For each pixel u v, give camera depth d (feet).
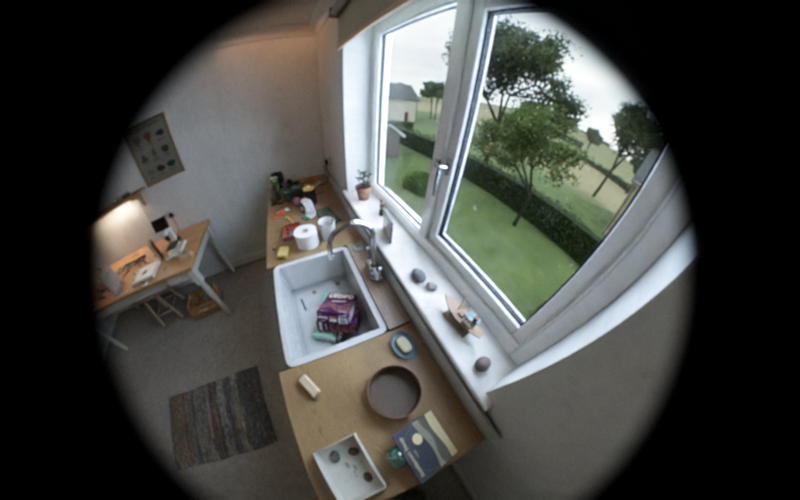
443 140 1.939
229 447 3.007
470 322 2.021
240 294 6.119
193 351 4.430
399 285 2.821
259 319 5.591
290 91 3.904
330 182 5.565
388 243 3.166
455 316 2.170
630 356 0.526
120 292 2.740
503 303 2.075
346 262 3.783
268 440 3.396
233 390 4.009
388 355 2.452
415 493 2.759
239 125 3.863
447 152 2.034
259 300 6.057
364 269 3.371
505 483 1.646
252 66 2.892
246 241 6.549
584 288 1.139
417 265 2.882
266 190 5.702
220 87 2.840
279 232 3.973
